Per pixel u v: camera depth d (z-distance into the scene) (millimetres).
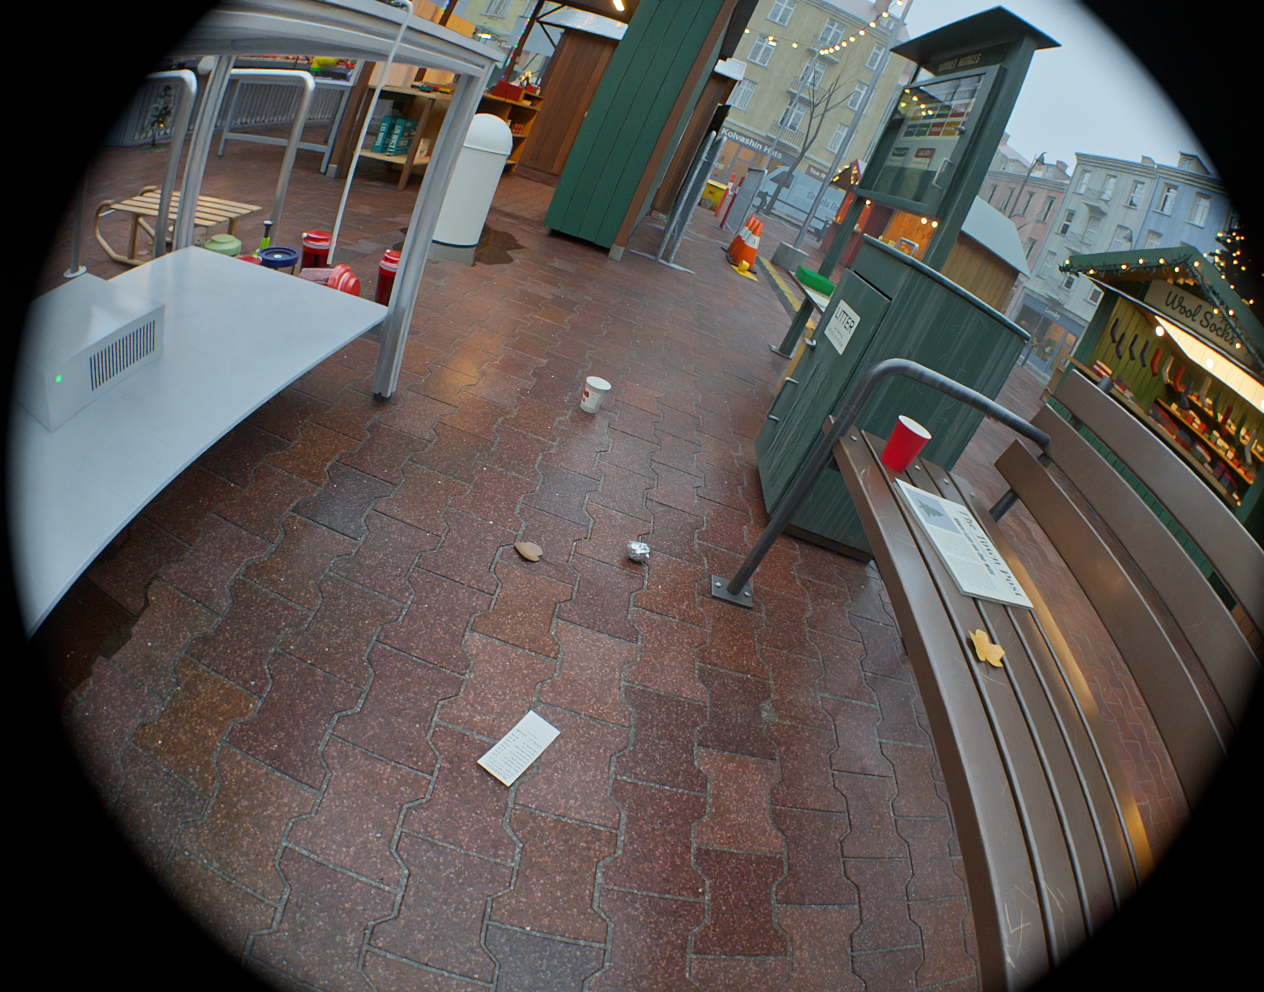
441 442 1374
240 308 1057
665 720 962
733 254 5856
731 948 614
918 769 1035
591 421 1748
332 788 618
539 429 1599
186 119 1007
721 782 884
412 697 804
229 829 479
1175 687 535
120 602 628
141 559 715
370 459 1215
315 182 3159
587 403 1768
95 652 533
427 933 502
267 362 941
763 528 1615
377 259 2253
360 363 1521
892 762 1035
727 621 1241
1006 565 908
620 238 3622
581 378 1968
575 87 6532
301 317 1127
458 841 640
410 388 1515
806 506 1552
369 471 1182
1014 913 316
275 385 897
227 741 583
